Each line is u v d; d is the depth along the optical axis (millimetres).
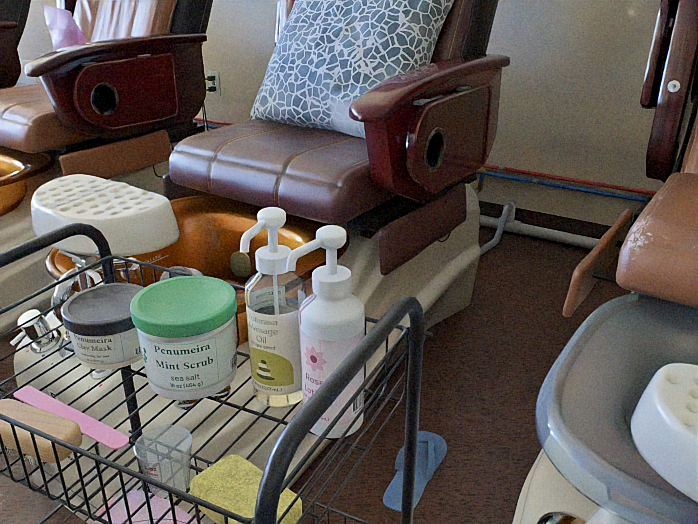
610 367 977
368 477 1364
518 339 1865
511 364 1749
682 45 1370
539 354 1793
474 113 1497
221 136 1576
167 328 569
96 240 721
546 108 2368
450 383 1670
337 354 524
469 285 1991
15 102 1964
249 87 3080
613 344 1033
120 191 1143
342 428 558
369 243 1492
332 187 1330
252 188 1432
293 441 383
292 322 565
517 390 1642
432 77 1336
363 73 1529
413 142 1289
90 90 1842
